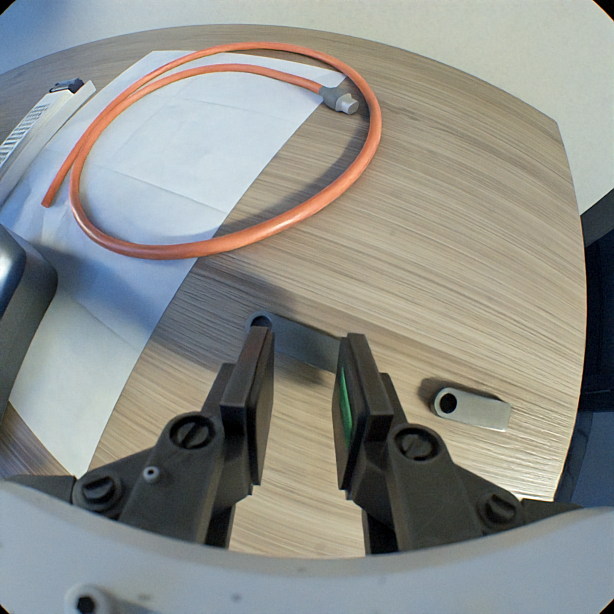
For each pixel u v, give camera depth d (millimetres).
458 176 141
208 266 124
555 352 112
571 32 93
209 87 164
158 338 114
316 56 171
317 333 111
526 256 127
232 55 180
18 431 99
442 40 166
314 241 127
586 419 865
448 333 116
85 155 144
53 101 148
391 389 75
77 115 166
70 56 224
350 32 193
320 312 118
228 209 132
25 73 236
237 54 180
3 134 176
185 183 137
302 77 152
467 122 157
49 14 171
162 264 124
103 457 99
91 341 113
